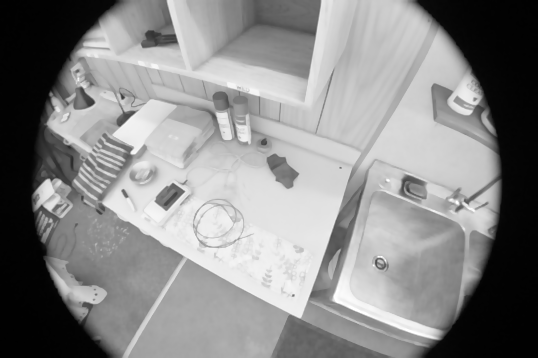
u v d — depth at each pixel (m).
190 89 1.033
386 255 0.991
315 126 0.871
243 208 0.819
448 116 0.447
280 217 0.800
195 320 1.329
